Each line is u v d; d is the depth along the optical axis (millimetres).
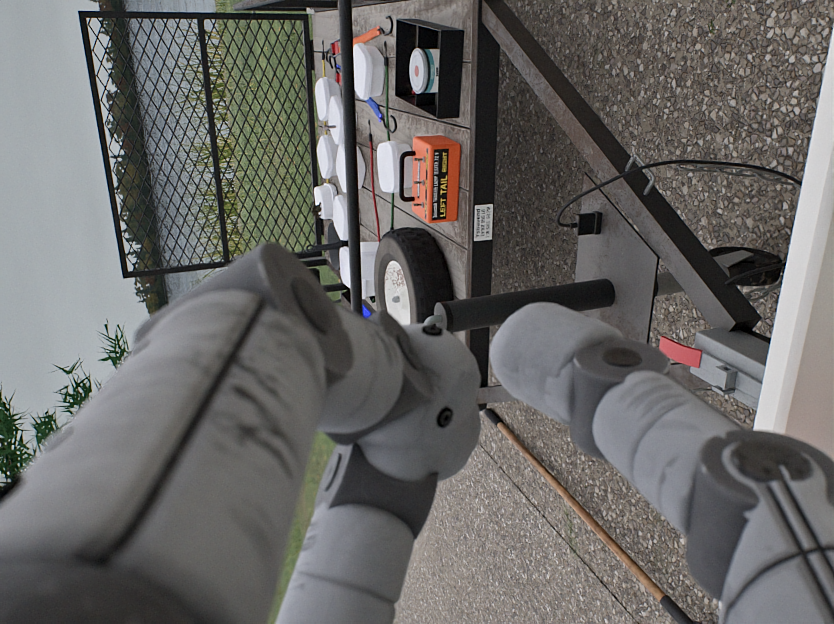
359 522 109
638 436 105
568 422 128
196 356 55
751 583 75
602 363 118
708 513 90
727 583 80
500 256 2533
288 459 53
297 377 62
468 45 1604
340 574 105
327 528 109
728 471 89
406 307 2012
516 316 136
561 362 124
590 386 116
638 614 2042
